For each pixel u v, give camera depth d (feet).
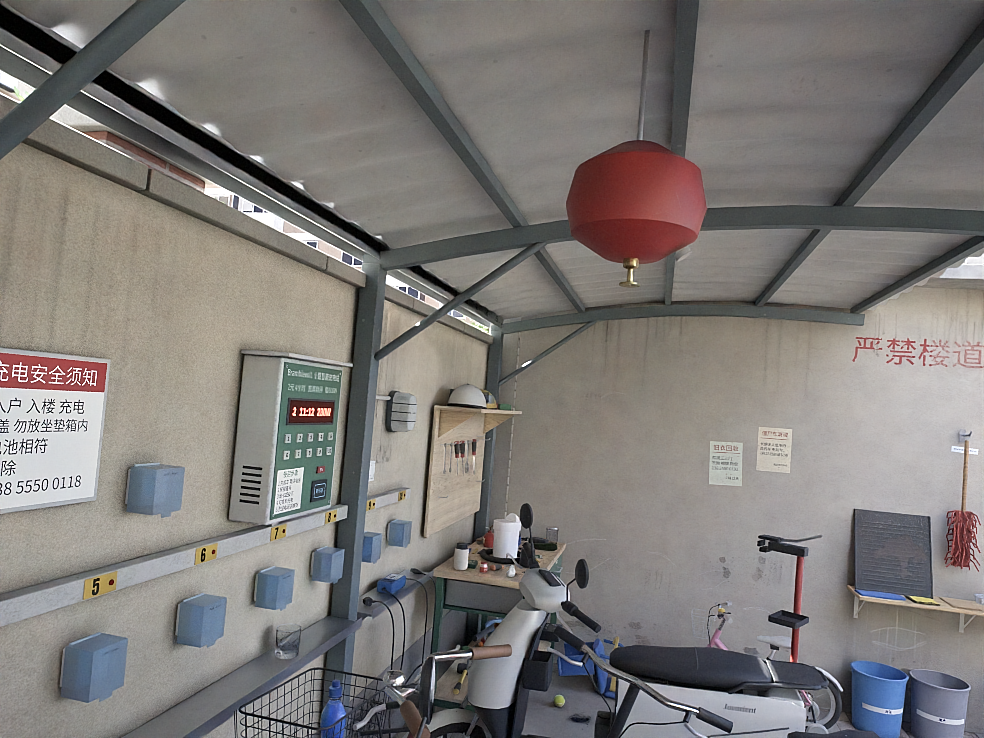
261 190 6.278
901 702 12.841
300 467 6.941
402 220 8.315
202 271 5.967
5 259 4.179
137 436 5.350
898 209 7.476
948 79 4.772
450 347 13.025
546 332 15.895
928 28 4.483
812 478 14.334
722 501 14.735
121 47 2.936
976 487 13.596
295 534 7.833
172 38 4.313
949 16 4.374
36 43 3.986
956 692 12.502
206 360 6.101
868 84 5.239
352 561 8.703
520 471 15.837
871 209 7.542
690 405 15.020
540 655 9.412
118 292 5.066
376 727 10.612
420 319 11.338
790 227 7.849
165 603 5.787
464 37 4.602
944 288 13.957
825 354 14.424
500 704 8.997
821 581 14.169
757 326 14.787
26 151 4.265
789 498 14.417
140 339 5.312
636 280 13.036
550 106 5.749
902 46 4.641
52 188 4.464
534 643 9.033
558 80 5.214
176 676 5.984
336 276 8.228
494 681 8.985
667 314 14.860
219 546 6.208
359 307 8.900
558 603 9.131
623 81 5.321
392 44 4.357
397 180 6.987
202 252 5.949
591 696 13.692
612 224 4.246
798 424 14.466
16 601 4.233
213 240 6.082
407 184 7.108
